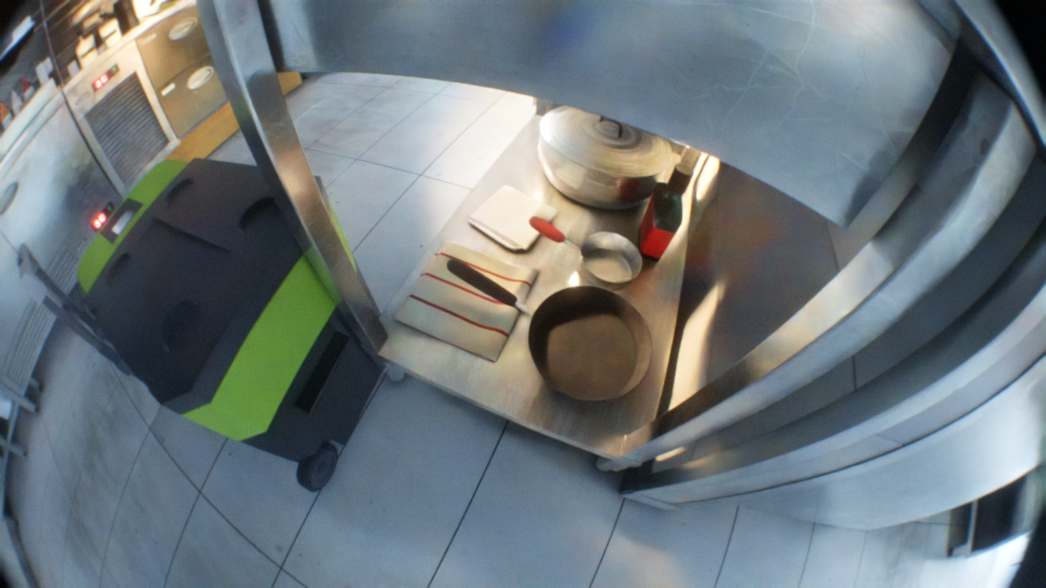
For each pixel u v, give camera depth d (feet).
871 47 0.239
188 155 3.967
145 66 2.320
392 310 2.273
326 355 1.958
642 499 2.067
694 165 3.758
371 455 2.313
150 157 3.192
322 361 1.936
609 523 2.125
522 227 2.611
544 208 2.731
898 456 0.549
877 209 0.648
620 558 1.984
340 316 1.864
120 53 1.779
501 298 2.122
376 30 0.605
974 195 0.173
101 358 2.365
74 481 1.475
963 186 0.190
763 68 0.394
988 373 0.213
